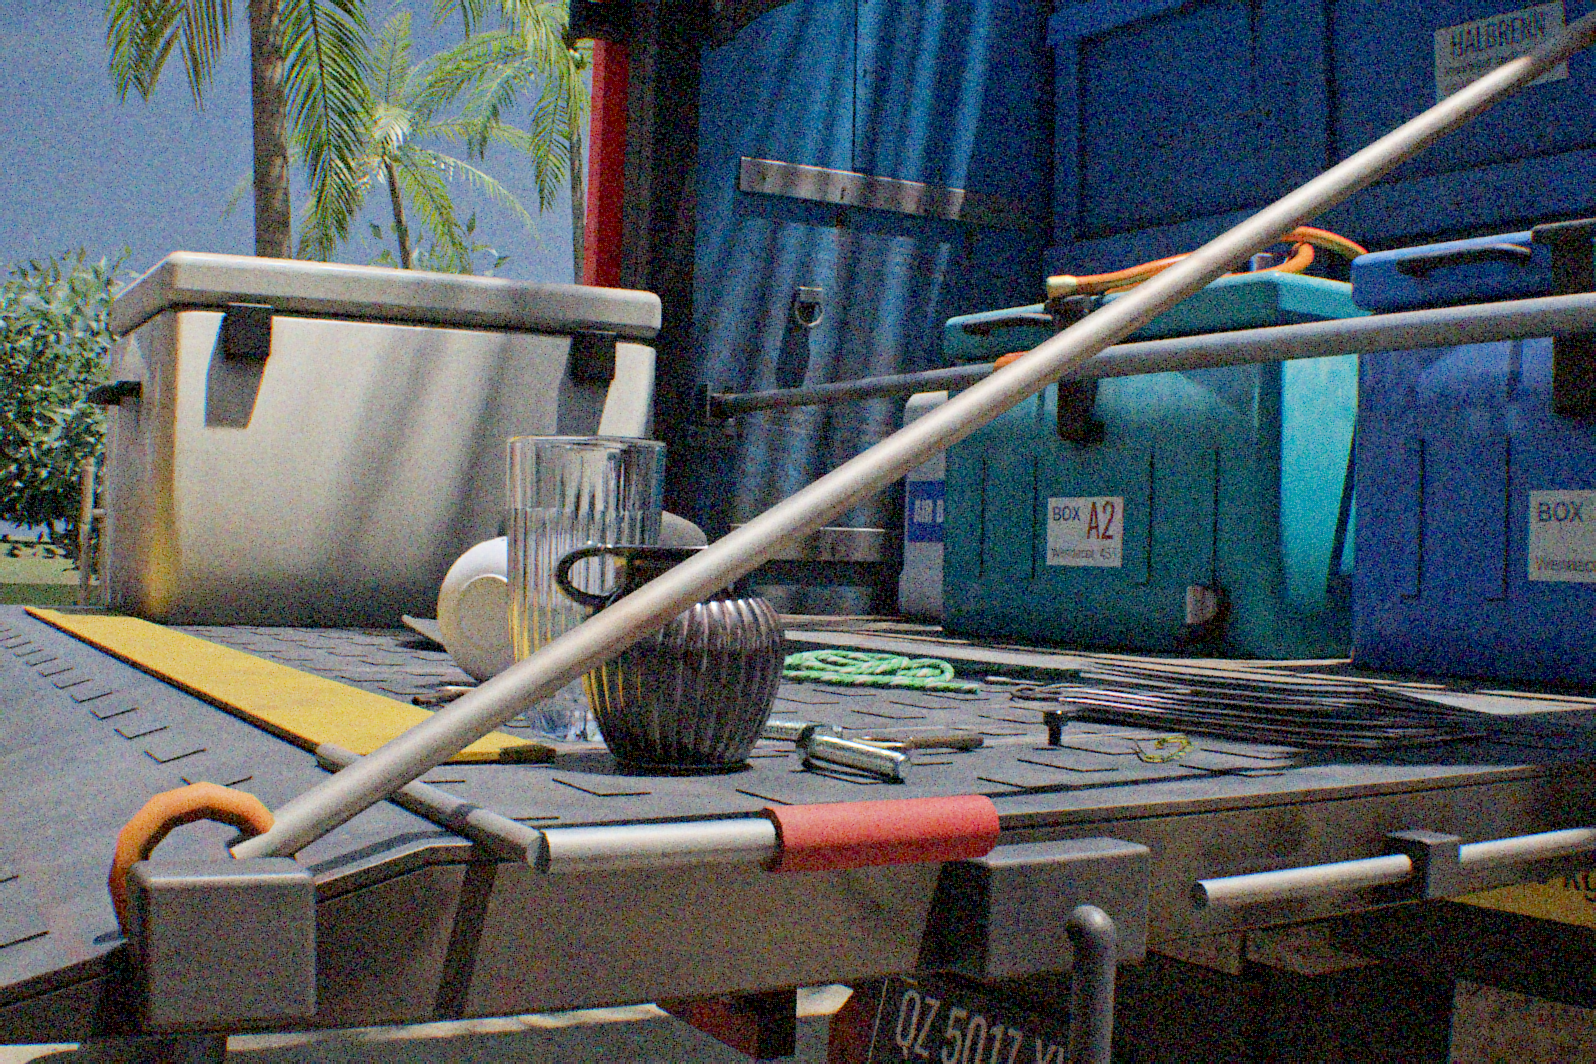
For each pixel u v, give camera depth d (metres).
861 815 0.595
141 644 1.403
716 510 2.665
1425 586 1.561
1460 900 1.172
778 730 0.879
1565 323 1.345
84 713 1.029
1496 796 0.839
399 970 0.571
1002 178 2.918
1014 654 1.790
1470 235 2.181
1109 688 1.103
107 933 0.544
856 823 0.592
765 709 0.800
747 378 2.689
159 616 1.822
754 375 2.695
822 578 2.755
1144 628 1.910
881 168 2.803
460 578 1.176
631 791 0.714
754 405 2.521
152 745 0.870
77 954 0.527
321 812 0.564
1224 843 0.746
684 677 0.771
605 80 2.694
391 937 0.569
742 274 2.683
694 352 2.645
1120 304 0.727
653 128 2.572
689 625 0.772
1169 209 2.697
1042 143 2.959
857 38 2.777
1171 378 1.883
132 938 0.516
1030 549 2.078
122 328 2.103
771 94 2.705
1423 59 2.246
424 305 1.953
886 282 2.808
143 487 1.888
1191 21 2.652
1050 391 2.060
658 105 2.573
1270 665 1.686
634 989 0.612
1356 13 2.351
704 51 2.649
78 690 1.137
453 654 1.180
